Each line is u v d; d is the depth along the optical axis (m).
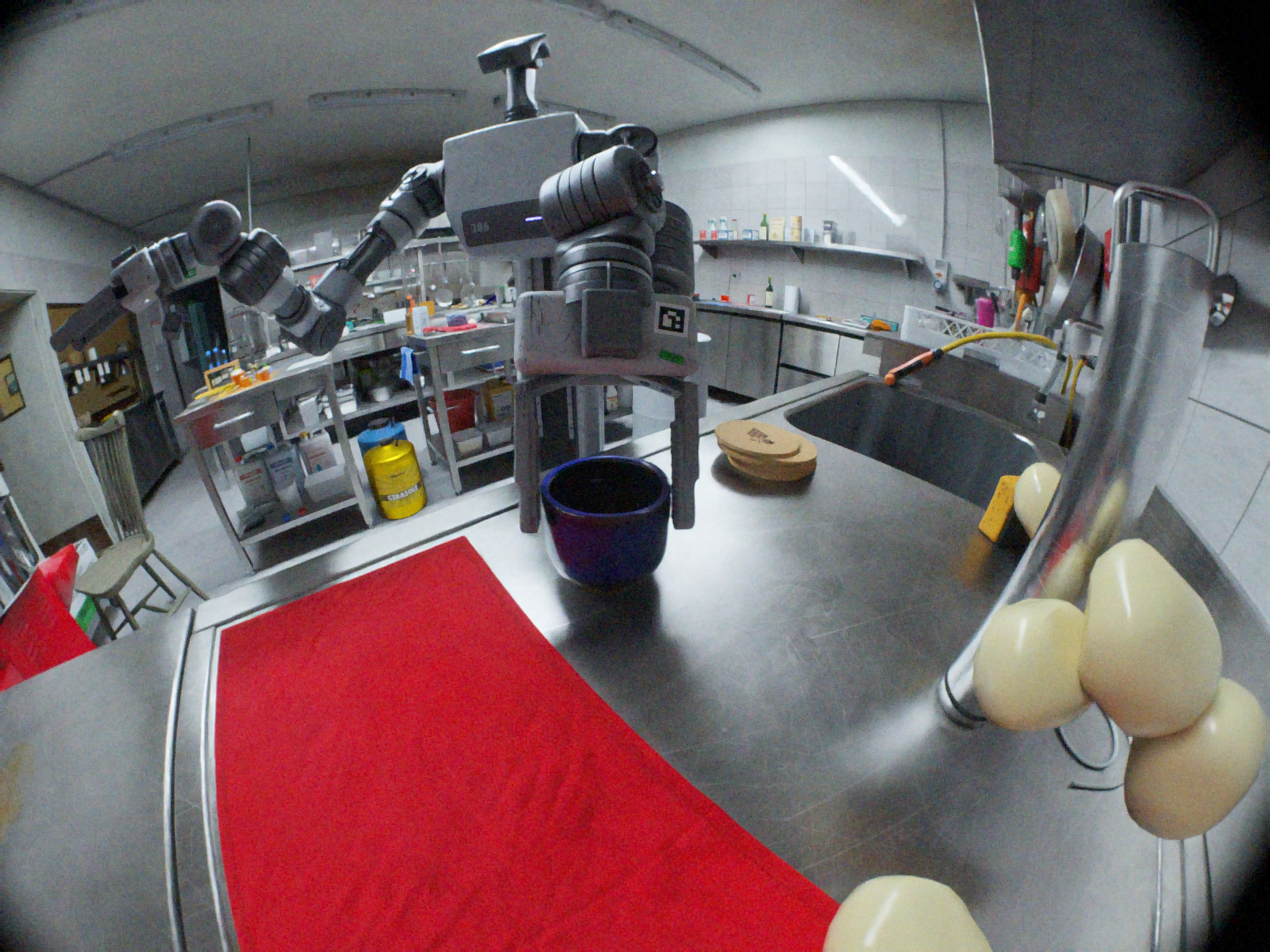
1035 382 0.559
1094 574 0.059
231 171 1.819
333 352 2.529
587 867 0.115
